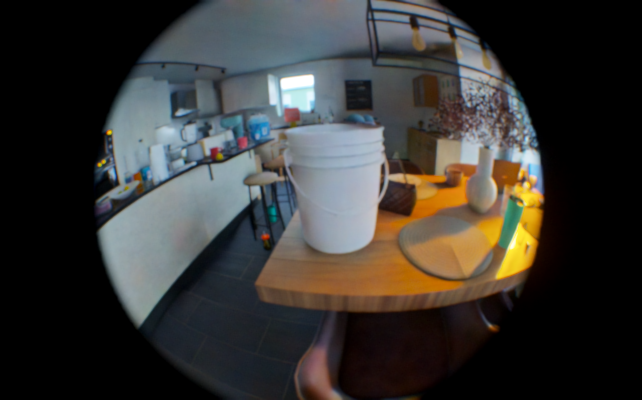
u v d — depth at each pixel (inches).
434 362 16.38
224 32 67.27
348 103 168.53
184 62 87.88
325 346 16.63
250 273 62.66
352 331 24.68
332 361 16.79
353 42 108.12
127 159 77.46
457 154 99.41
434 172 107.96
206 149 69.10
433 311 24.95
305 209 24.30
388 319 25.69
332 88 153.54
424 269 20.09
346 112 172.55
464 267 18.75
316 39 101.64
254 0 44.51
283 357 35.26
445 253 21.81
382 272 21.01
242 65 138.69
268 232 85.94
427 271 19.70
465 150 97.28
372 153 20.49
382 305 18.64
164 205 48.11
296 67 162.74
